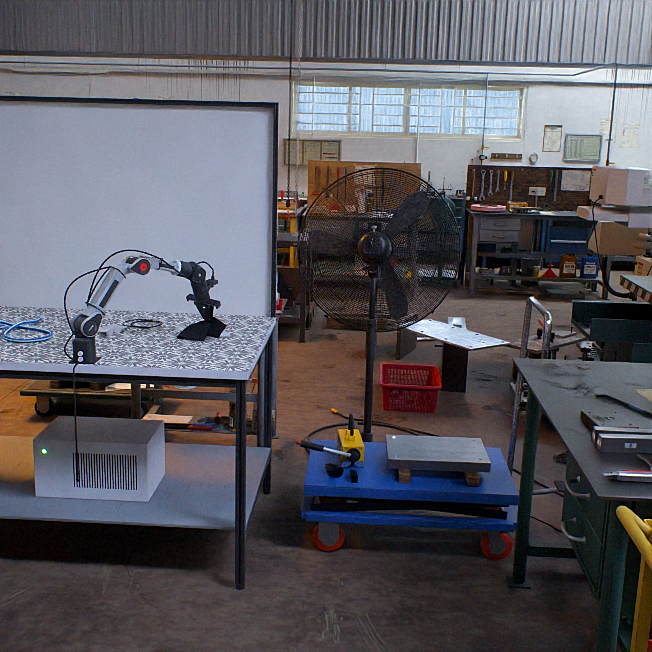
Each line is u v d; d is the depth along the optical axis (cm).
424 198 444.5
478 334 559.3
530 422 304.6
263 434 416.6
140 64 1094.9
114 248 375.2
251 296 376.5
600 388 273.8
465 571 328.0
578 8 1068.2
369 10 1085.0
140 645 275.9
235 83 1098.7
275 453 442.1
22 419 482.5
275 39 1097.5
